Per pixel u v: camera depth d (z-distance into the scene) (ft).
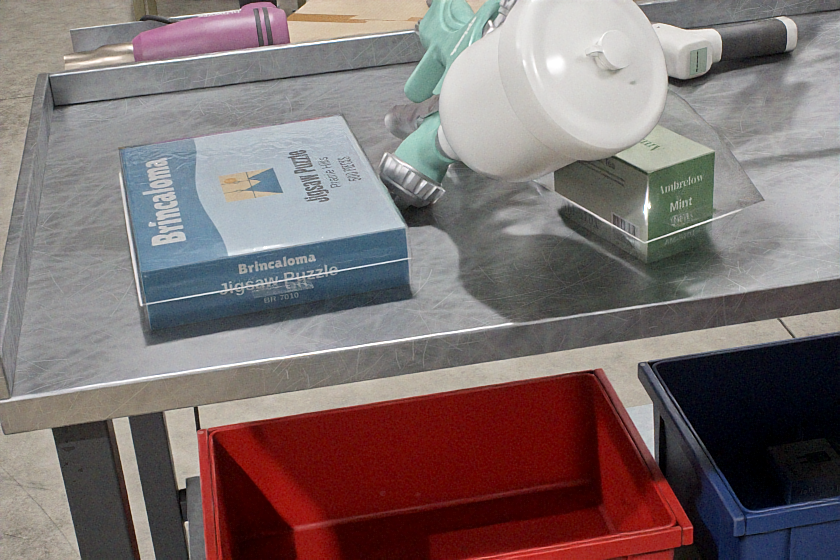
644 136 3.298
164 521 5.586
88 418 3.281
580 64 3.209
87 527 3.495
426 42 4.332
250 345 3.363
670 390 5.318
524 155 3.381
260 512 5.235
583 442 5.351
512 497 5.372
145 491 5.507
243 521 5.239
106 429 3.380
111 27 5.610
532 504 5.326
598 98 3.220
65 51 13.712
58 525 7.020
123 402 3.278
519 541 5.138
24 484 7.350
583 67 3.211
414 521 5.283
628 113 3.267
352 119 4.614
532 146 3.331
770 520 4.440
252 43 5.037
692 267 3.559
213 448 4.985
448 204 3.987
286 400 7.896
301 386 3.342
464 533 5.200
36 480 7.375
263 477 5.171
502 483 5.368
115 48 5.056
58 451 3.384
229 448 5.094
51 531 6.981
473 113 3.395
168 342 3.403
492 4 3.997
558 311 3.408
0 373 3.188
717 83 4.679
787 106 4.461
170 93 4.951
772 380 5.379
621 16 3.315
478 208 3.950
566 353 8.137
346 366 3.339
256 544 5.226
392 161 3.880
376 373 3.362
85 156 4.488
